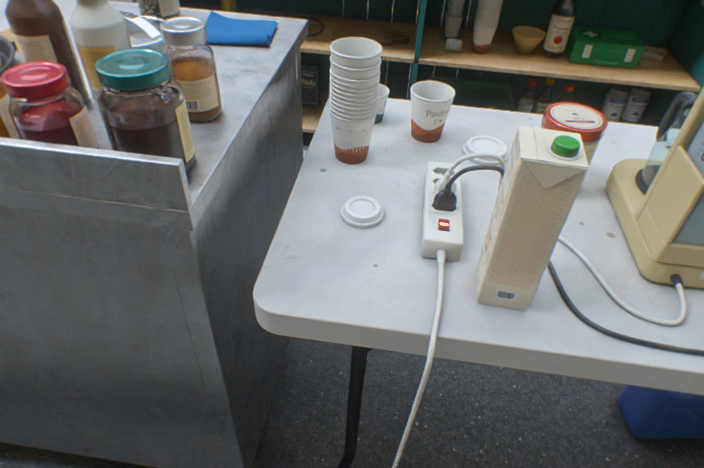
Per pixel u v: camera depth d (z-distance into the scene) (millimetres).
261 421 1101
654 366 586
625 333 619
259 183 847
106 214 558
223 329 747
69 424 969
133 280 652
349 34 2046
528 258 579
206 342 718
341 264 686
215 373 769
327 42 2022
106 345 764
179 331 713
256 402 1029
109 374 821
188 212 540
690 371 584
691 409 1193
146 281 649
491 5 1864
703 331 628
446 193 711
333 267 681
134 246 608
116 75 493
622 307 648
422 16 1831
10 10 602
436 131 919
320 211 770
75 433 993
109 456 1046
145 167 507
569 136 509
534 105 2264
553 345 600
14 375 868
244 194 771
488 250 601
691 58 1948
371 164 873
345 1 2206
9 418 989
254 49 876
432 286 663
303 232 731
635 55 1929
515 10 2137
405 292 653
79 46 607
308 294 642
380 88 975
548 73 1904
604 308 648
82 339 762
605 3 2073
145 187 524
